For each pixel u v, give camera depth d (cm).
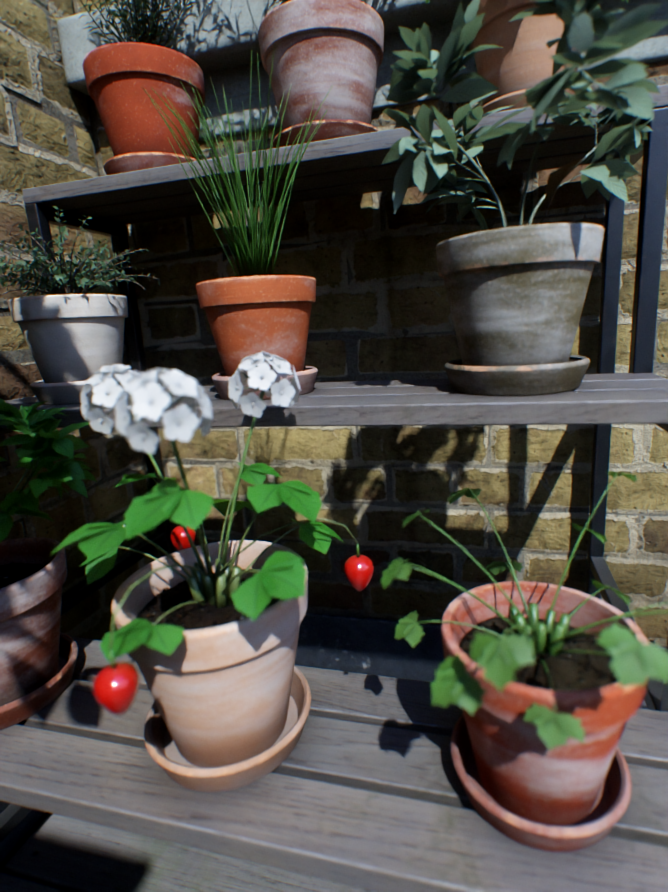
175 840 38.2
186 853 69.7
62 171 81.2
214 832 36.9
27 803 41.8
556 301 43.6
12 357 72.9
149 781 41.4
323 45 58.6
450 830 36.0
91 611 87.2
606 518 81.1
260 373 41.0
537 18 53.3
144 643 32.7
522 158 63.8
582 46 34.5
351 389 57.3
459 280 46.1
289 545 97.3
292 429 91.4
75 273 62.2
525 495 83.7
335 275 83.0
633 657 25.1
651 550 80.2
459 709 47.0
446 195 51.4
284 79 61.5
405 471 87.9
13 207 72.8
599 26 36.2
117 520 93.7
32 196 70.0
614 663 25.0
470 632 40.6
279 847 35.6
